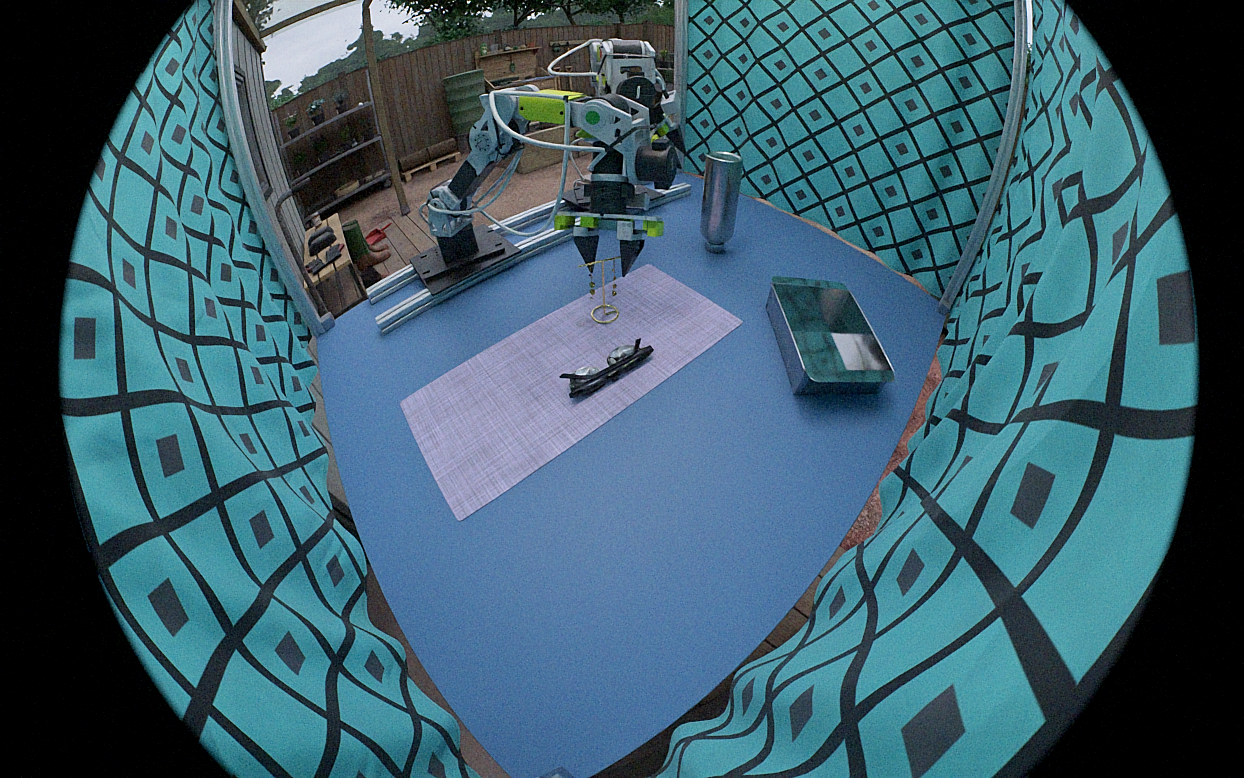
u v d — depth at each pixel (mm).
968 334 455
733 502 417
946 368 522
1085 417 63
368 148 3543
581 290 691
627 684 279
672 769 175
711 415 502
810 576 346
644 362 566
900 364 558
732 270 735
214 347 222
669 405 515
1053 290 136
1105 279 68
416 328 636
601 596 347
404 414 502
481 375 553
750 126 867
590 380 515
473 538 386
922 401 1412
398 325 640
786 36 616
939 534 164
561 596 346
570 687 275
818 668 162
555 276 725
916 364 558
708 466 451
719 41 748
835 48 549
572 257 772
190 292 177
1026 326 173
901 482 357
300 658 130
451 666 277
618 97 430
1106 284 61
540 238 775
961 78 356
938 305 682
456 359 579
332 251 1540
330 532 302
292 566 210
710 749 159
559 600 342
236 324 307
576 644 309
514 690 267
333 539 300
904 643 113
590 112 410
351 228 2078
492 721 237
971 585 103
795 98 718
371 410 507
